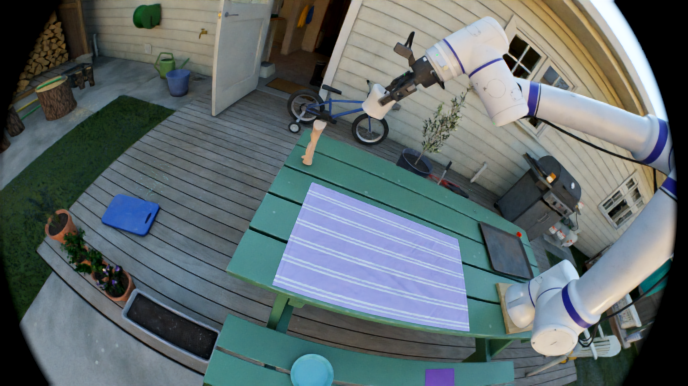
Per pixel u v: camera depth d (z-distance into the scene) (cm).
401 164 163.0
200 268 109.9
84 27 144.6
